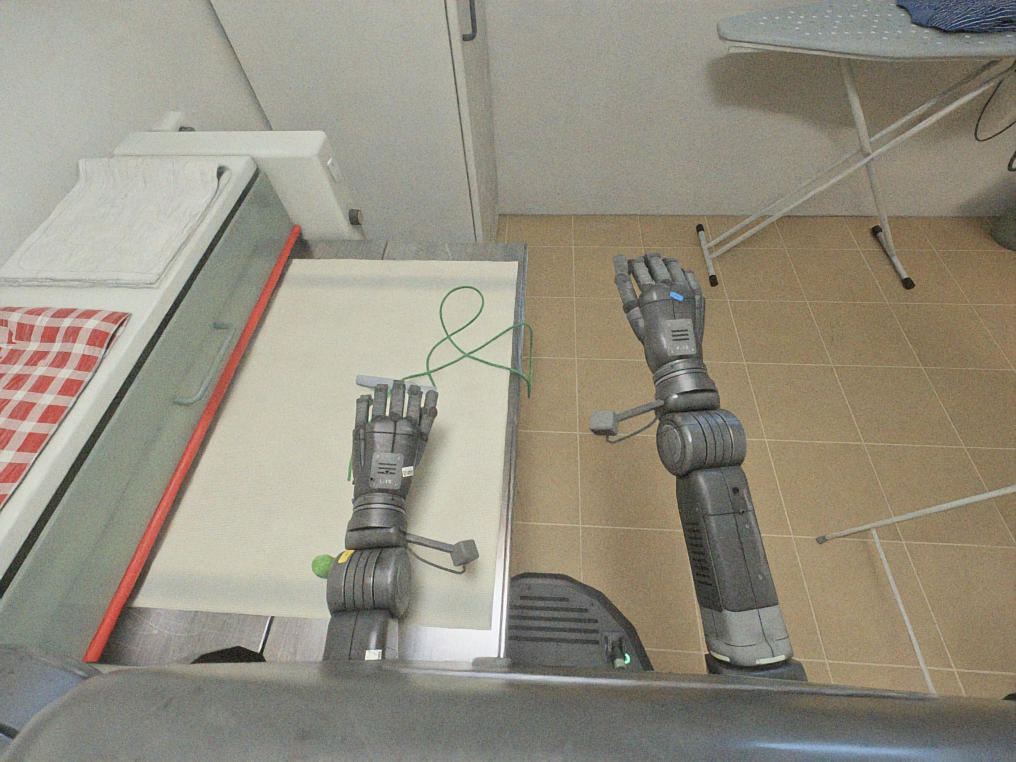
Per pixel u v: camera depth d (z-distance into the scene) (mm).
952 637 1223
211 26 1115
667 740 83
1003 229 1993
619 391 1687
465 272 888
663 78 1707
